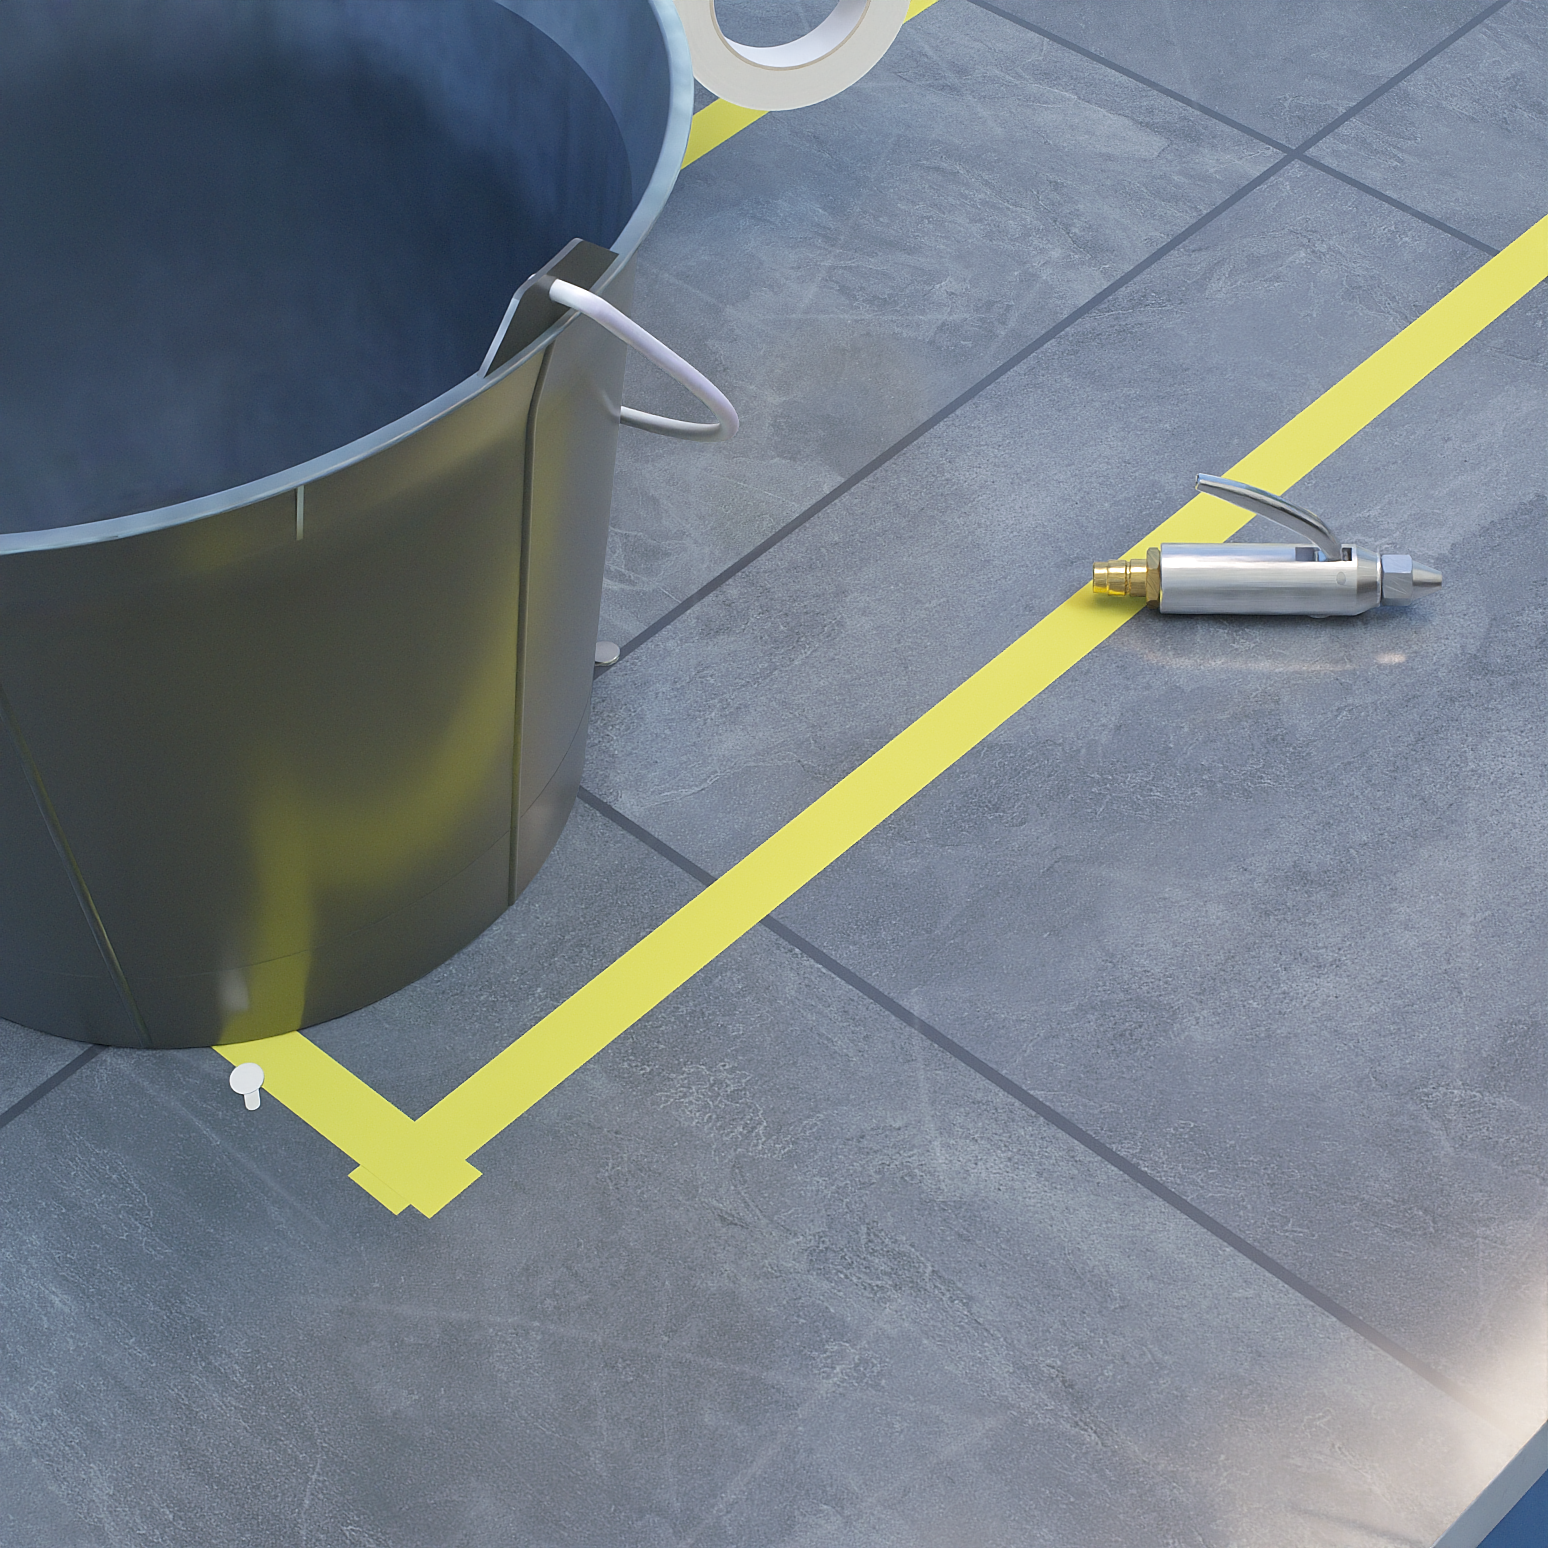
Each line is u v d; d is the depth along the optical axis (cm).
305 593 82.4
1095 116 125.3
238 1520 86.4
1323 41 127.9
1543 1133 92.3
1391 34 128.0
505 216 100.9
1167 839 100.6
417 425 78.7
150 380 108.9
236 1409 88.8
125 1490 87.2
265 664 83.8
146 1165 94.5
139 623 81.1
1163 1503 85.2
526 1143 94.3
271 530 79.6
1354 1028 95.3
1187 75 126.8
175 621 81.3
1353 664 105.0
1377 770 101.9
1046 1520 85.1
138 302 107.2
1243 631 106.3
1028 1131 93.6
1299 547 105.6
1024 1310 89.5
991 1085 94.7
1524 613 106.1
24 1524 86.6
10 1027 98.2
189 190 105.1
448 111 100.5
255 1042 97.3
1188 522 109.8
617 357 89.5
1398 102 125.0
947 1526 85.2
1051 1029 95.9
